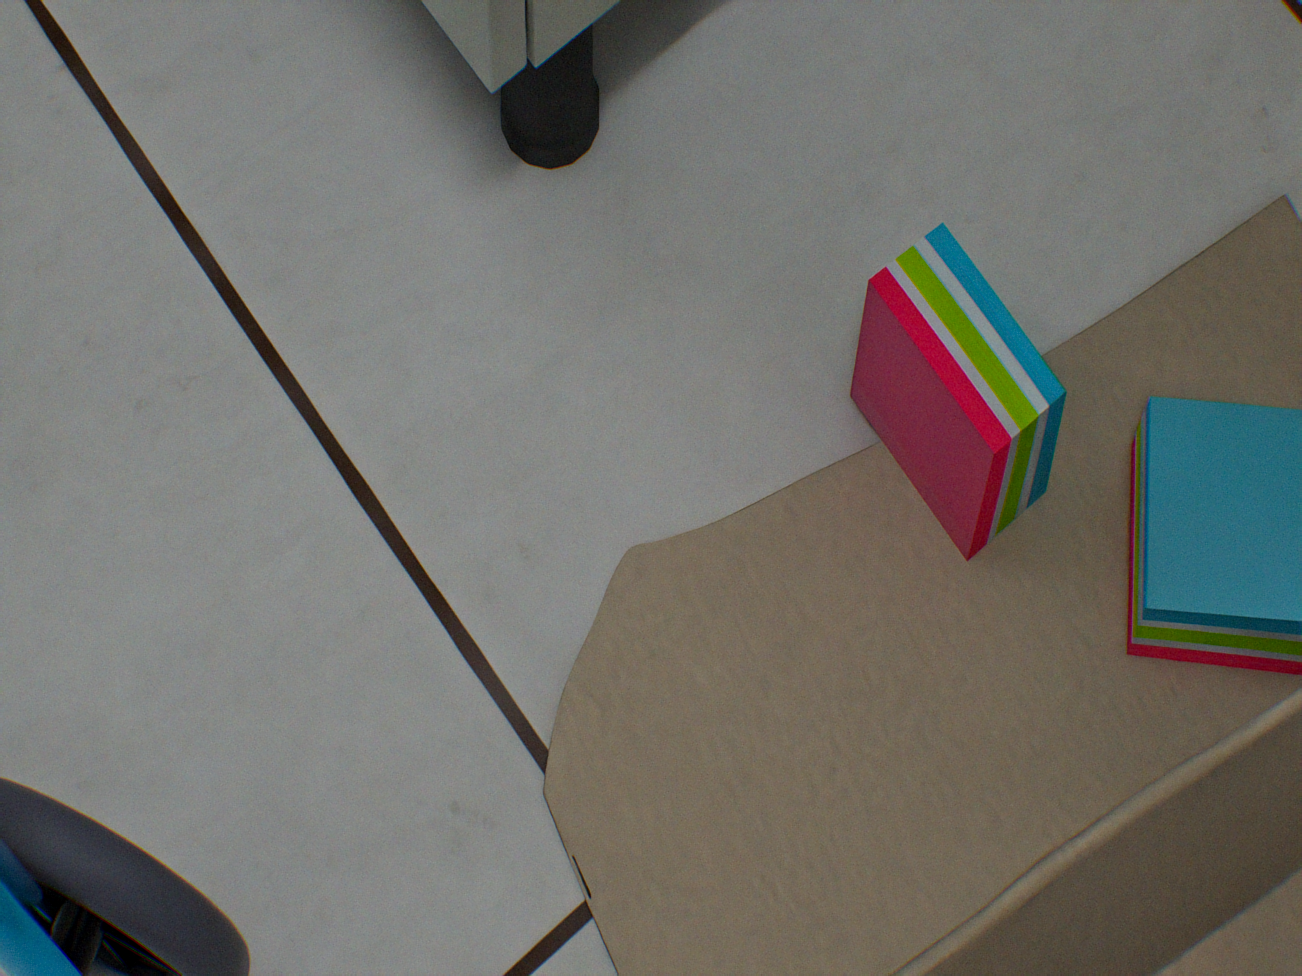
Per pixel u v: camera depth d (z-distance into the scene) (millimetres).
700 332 1122
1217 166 1155
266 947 1023
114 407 1107
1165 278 1129
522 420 1106
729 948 1023
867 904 1030
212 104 1161
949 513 1073
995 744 1054
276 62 1169
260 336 1120
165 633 1070
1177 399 1064
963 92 1167
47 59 1169
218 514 1089
